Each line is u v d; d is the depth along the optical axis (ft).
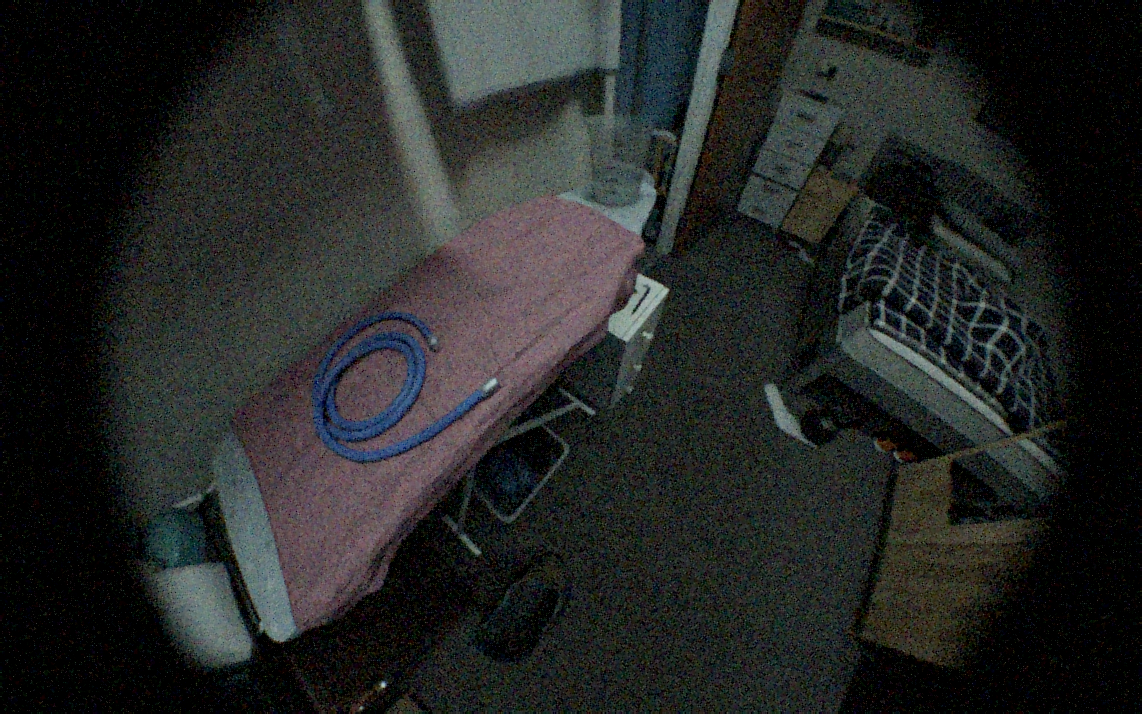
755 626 2.405
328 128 0.743
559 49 1.083
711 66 2.741
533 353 1.005
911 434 3.147
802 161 4.691
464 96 0.911
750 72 2.851
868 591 2.395
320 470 0.795
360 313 1.175
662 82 7.299
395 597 1.716
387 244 1.236
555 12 0.917
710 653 2.302
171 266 0.528
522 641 2.064
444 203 1.367
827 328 3.417
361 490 0.768
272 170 0.672
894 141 3.795
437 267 1.341
